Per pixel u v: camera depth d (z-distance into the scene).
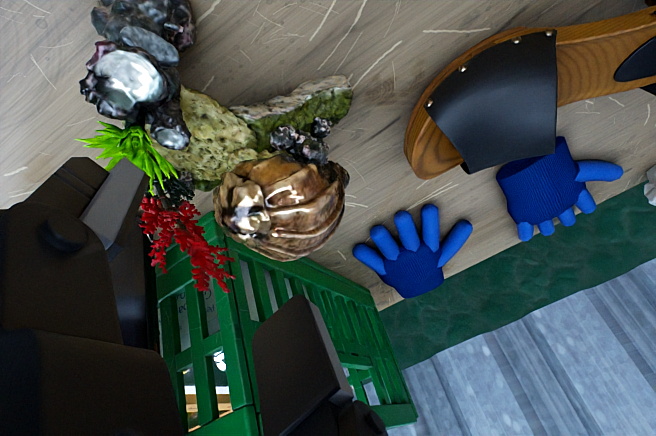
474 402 0.554
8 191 0.237
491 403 0.544
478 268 2.294
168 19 0.169
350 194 0.347
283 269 0.355
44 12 0.169
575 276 2.033
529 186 0.397
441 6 0.223
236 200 0.171
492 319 2.143
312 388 0.089
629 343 0.504
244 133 0.204
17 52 0.178
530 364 0.551
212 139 0.199
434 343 2.282
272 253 0.196
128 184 0.075
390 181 0.349
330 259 0.437
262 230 0.175
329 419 0.083
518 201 0.422
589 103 0.342
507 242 0.557
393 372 0.466
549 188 0.411
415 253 0.446
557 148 0.356
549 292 2.071
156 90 0.155
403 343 2.333
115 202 0.067
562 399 0.519
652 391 0.469
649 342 0.498
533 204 0.431
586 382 0.502
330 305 0.406
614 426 0.474
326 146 0.242
